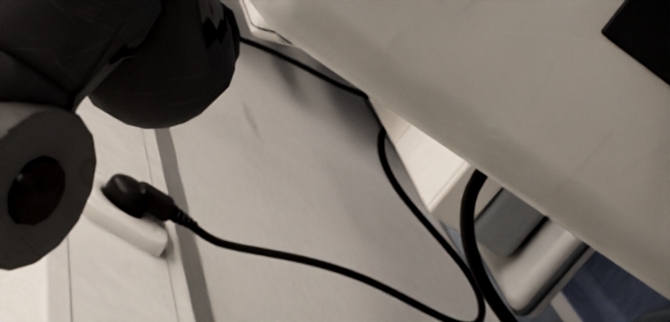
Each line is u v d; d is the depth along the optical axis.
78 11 0.126
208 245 1.426
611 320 2.433
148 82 0.143
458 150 0.471
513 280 1.077
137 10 0.129
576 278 2.577
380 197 2.130
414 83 0.451
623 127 0.471
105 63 0.128
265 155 1.888
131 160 1.274
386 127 1.197
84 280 0.980
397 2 0.439
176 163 1.592
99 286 0.989
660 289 0.509
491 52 0.452
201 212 1.501
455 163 1.061
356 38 0.441
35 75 0.125
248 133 1.930
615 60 0.462
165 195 1.138
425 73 0.449
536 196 0.479
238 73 2.216
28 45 0.125
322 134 2.241
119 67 0.142
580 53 0.458
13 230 0.126
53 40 0.125
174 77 0.143
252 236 1.547
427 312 1.246
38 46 0.125
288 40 0.454
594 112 0.467
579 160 0.471
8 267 0.127
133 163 1.271
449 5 0.443
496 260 1.112
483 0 0.445
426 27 0.444
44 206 0.127
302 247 1.637
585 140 0.469
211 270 1.369
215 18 0.146
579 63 0.460
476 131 0.462
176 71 0.143
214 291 1.325
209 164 1.676
